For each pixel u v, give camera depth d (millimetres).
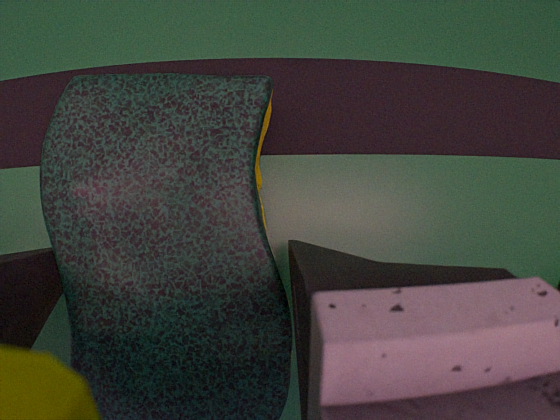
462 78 126
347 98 121
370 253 118
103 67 117
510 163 124
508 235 122
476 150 123
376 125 121
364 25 125
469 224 121
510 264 121
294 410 112
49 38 116
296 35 122
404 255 119
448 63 126
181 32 120
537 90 128
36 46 116
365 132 121
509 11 131
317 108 120
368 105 122
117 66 117
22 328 76
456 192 122
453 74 125
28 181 112
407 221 120
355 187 119
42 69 115
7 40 115
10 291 73
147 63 118
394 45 125
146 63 118
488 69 127
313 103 121
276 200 117
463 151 123
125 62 118
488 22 129
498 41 129
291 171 118
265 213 117
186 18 120
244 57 120
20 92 114
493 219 122
